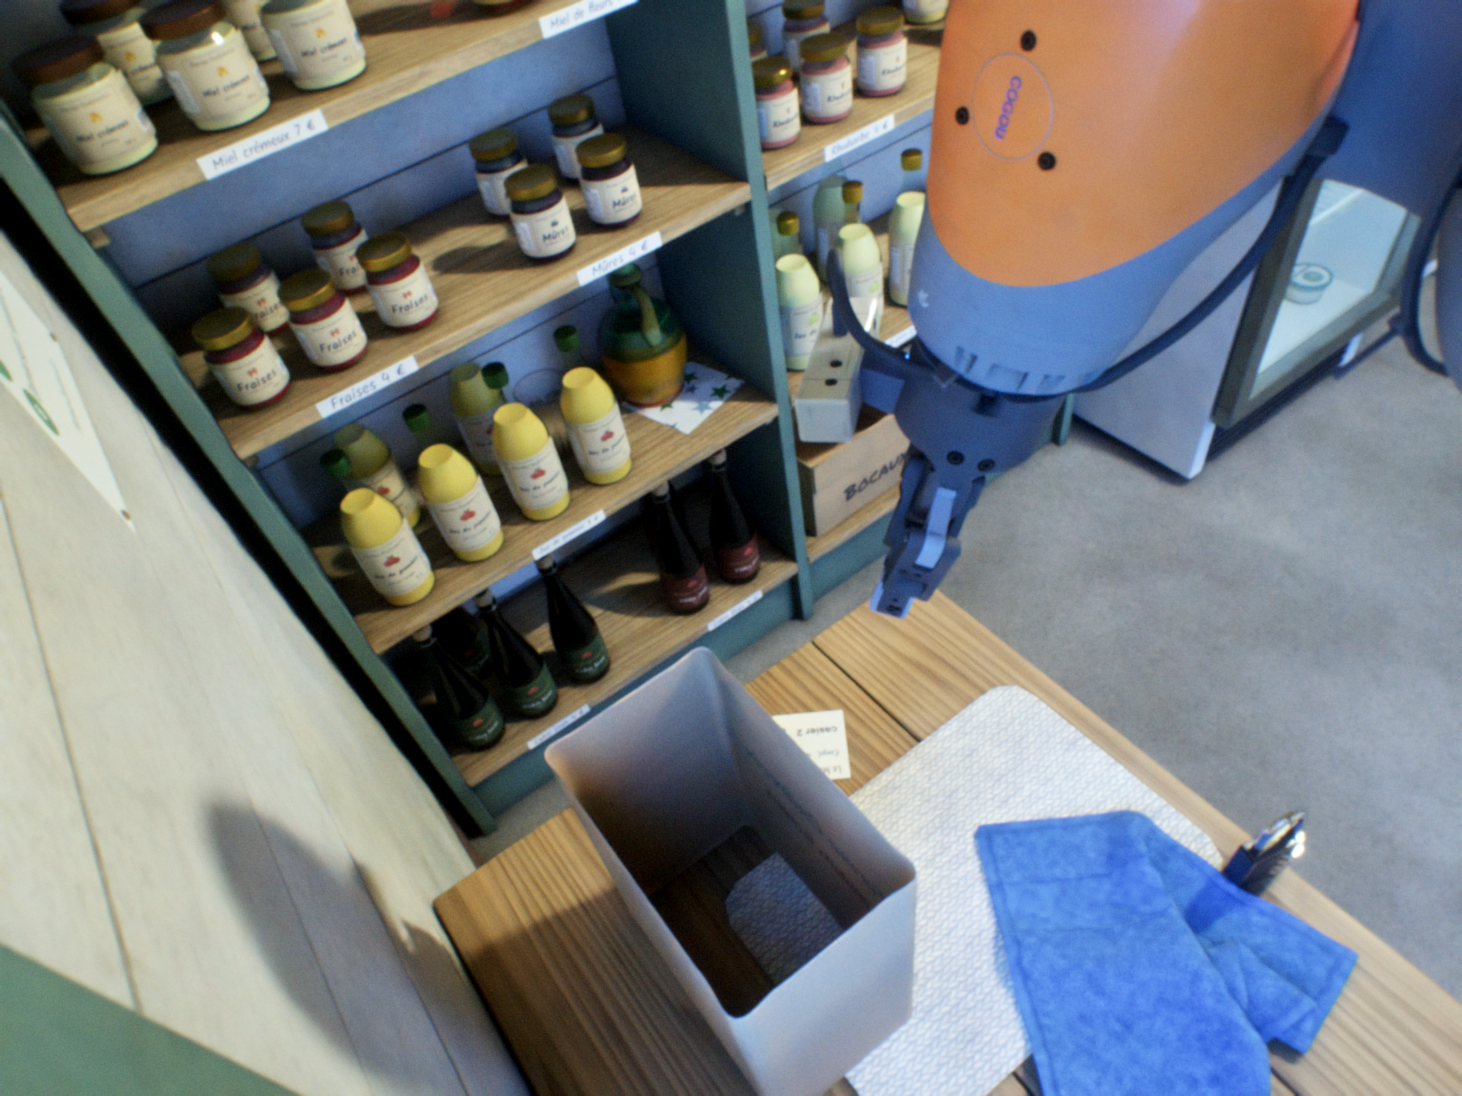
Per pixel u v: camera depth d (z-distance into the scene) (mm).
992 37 314
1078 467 2270
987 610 2042
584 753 641
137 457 841
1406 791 1656
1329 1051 663
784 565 1954
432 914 824
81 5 977
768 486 1861
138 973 258
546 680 1754
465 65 1031
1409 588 1917
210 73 922
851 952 536
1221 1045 648
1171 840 765
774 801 723
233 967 325
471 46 1024
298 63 972
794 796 665
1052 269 352
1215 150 306
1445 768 1672
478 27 1054
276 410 1158
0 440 454
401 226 1419
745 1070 668
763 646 2072
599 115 1508
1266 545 2040
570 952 792
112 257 1235
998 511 2219
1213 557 2041
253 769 533
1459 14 317
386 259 1144
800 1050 592
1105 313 369
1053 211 333
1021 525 2181
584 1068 731
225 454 1129
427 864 1009
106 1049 195
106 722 355
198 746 453
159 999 261
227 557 1004
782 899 790
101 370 974
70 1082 177
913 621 956
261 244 1330
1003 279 366
